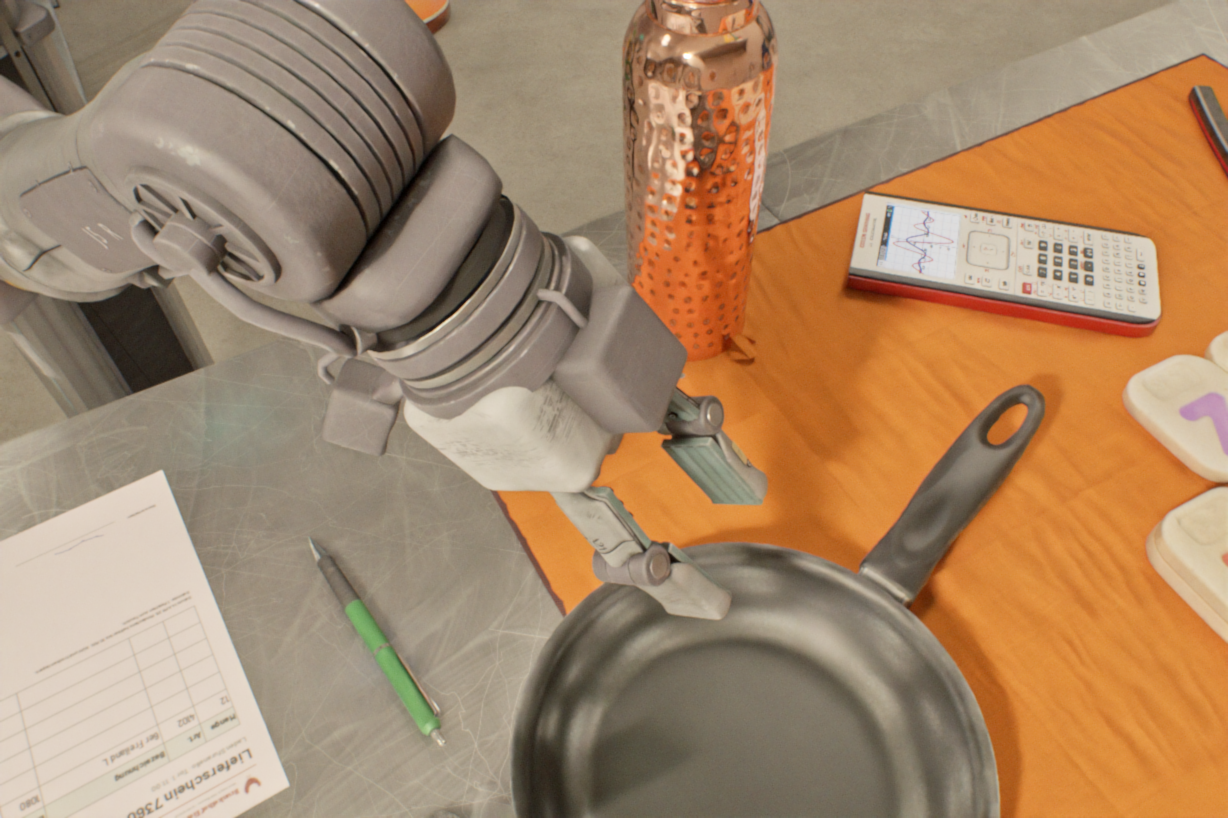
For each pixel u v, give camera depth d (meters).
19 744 0.469
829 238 0.677
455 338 0.275
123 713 0.477
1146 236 0.670
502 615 0.505
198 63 0.226
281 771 0.458
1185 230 0.673
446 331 0.274
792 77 2.373
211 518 0.547
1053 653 0.484
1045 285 0.621
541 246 0.291
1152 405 0.566
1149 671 0.477
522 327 0.285
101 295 0.431
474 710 0.474
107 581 0.523
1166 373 0.583
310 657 0.494
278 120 0.229
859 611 0.472
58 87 0.887
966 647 0.487
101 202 0.303
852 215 0.691
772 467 0.558
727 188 0.505
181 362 1.146
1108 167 0.717
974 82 0.790
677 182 0.501
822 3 2.582
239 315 0.253
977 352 0.608
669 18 0.449
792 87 2.347
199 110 0.222
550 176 2.159
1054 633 0.491
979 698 0.471
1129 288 0.618
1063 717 0.464
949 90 0.784
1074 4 2.548
